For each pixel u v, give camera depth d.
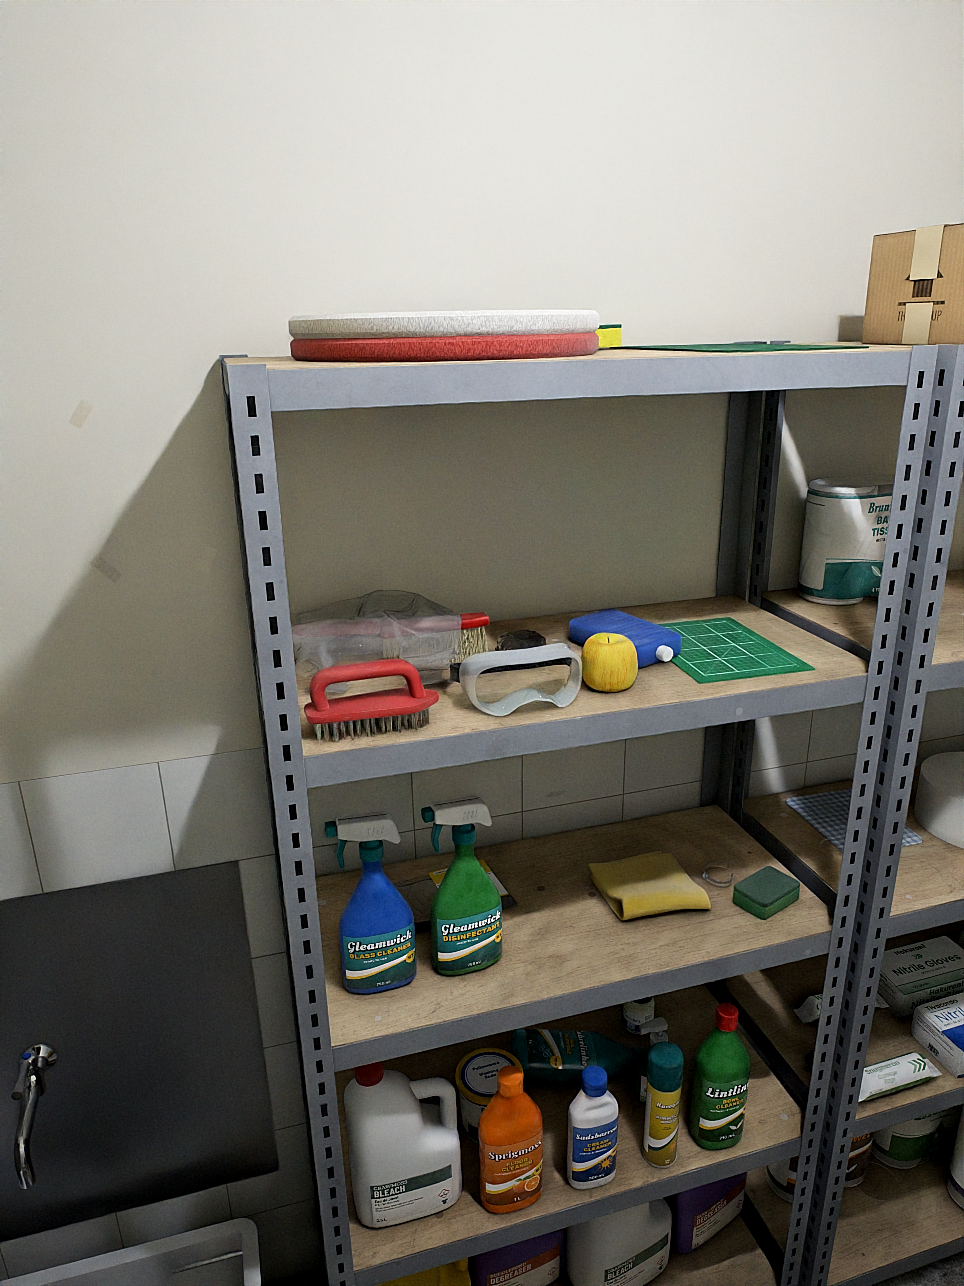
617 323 1.365
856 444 1.558
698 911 1.403
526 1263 1.618
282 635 0.954
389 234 1.231
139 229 1.143
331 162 1.182
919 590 1.190
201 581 1.308
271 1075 1.629
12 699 1.284
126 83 1.089
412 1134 1.311
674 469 1.472
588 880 1.487
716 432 1.472
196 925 1.483
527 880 1.490
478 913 1.248
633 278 1.350
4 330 1.135
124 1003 1.491
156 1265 1.556
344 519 1.340
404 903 1.229
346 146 1.181
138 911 1.444
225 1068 1.591
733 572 1.562
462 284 1.281
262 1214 1.729
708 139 1.315
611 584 1.506
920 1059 1.580
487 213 1.259
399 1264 1.314
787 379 1.032
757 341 1.423
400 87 1.177
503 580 1.447
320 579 1.359
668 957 1.302
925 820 1.613
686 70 1.275
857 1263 1.706
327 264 1.221
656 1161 1.442
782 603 1.518
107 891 1.418
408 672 1.053
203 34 1.095
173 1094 1.577
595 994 1.253
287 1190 1.728
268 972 1.556
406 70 1.172
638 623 1.313
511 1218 1.367
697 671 1.222
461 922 1.242
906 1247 1.734
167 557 1.283
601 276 1.335
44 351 1.156
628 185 1.303
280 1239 1.763
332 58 1.144
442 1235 1.343
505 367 0.933
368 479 1.331
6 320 1.132
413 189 1.221
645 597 1.534
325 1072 1.157
